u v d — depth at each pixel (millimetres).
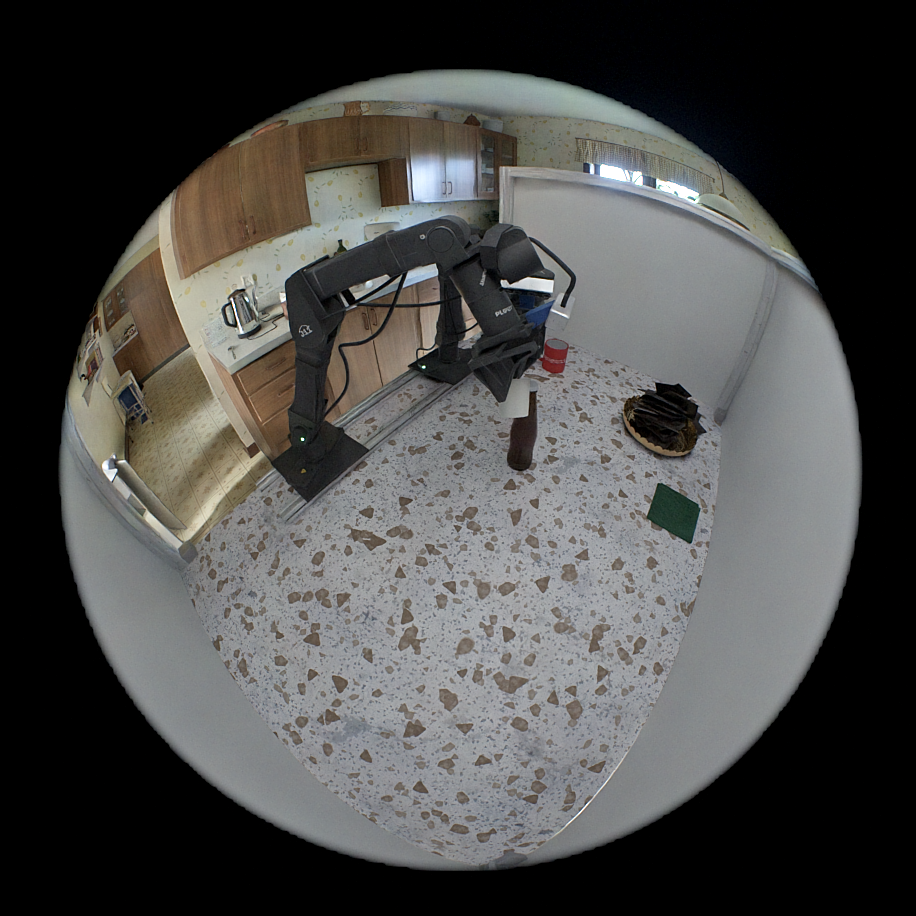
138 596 298
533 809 281
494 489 705
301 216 1170
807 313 266
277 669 442
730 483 599
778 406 428
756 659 208
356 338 1638
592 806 252
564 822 248
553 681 438
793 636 157
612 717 381
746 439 582
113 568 260
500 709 413
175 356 3672
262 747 286
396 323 1816
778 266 395
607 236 785
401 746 371
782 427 391
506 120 1666
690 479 704
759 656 206
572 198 753
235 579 555
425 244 326
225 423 2296
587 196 717
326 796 269
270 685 419
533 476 727
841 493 152
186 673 283
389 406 911
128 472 915
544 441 801
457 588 559
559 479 719
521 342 467
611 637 478
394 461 767
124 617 216
